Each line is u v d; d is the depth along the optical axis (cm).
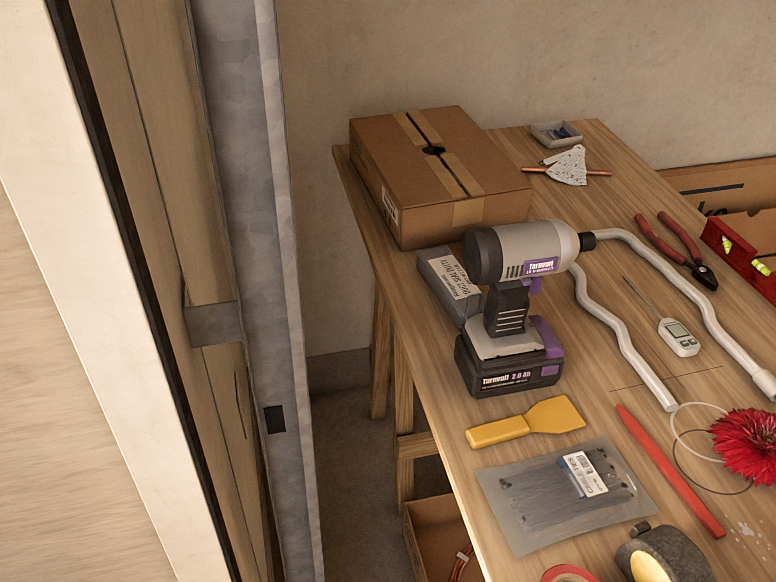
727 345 80.8
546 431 71.0
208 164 125.0
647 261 95.6
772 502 65.3
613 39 128.2
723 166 154.3
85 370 43.2
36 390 44.7
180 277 60.3
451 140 107.1
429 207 92.9
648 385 76.2
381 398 162.0
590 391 76.3
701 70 137.9
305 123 124.3
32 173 33.6
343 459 160.2
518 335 72.3
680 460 69.1
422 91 125.7
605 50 129.4
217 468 67.1
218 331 60.2
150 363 44.1
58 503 53.1
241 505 86.3
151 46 64.7
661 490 66.3
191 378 57.4
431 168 99.9
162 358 44.2
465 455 69.3
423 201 92.8
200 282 78.6
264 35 40.4
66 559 58.5
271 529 145.8
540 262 63.7
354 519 147.8
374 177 103.4
